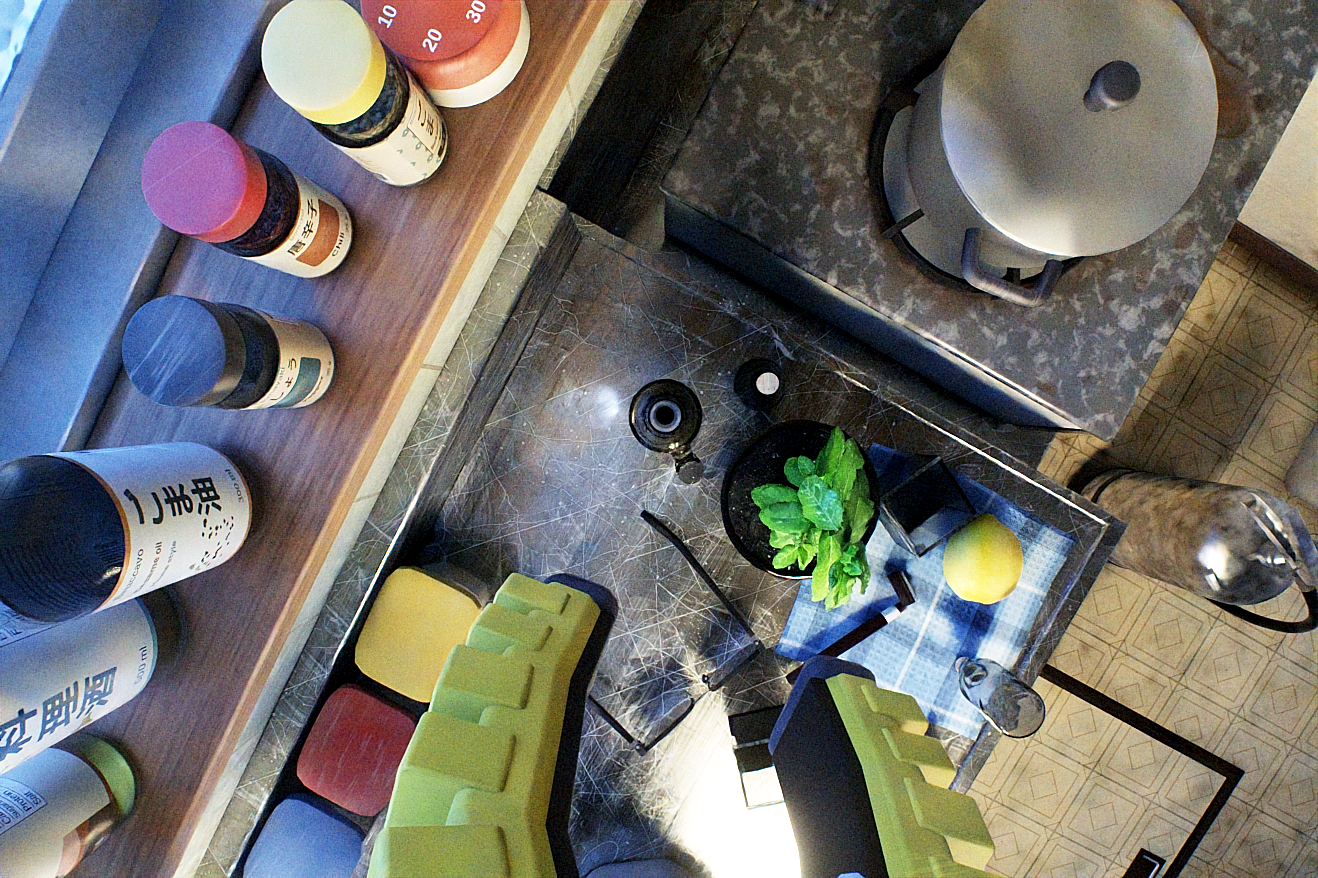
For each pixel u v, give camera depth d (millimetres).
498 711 90
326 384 333
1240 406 1380
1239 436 1385
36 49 276
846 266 585
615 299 596
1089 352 588
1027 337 588
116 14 296
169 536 272
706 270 766
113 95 315
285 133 337
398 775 78
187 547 285
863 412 601
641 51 540
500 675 95
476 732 85
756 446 499
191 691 361
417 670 537
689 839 634
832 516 386
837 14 568
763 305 768
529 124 336
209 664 360
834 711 116
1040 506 605
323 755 543
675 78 709
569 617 114
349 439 349
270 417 349
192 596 357
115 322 332
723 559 613
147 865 370
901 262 584
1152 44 434
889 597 613
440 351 485
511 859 71
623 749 628
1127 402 591
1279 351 1370
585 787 632
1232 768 1441
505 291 504
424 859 67
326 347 329
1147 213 450
